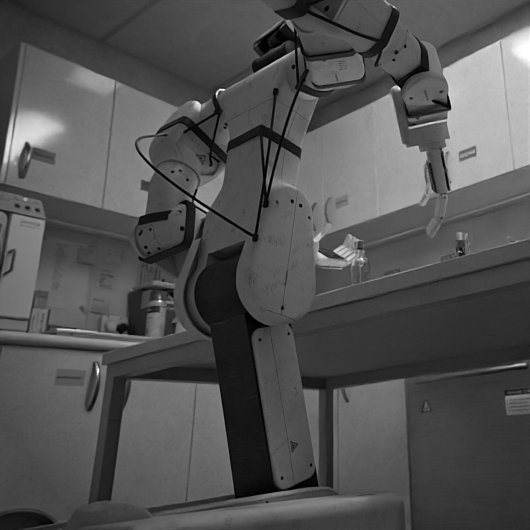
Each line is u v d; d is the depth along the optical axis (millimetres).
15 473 2011
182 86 3685
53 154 2688
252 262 1123
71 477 2120
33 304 2628
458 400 2256
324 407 2320
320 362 2001
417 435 2327
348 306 1308
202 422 2501
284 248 1186
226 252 1254
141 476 2283
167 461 2364
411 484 2296
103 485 1680
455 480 2193
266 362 1159
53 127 2718
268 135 1301
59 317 2865
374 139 3174
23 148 2607
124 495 2228
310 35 1150
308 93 1338
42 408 2103
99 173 2813
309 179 3408
